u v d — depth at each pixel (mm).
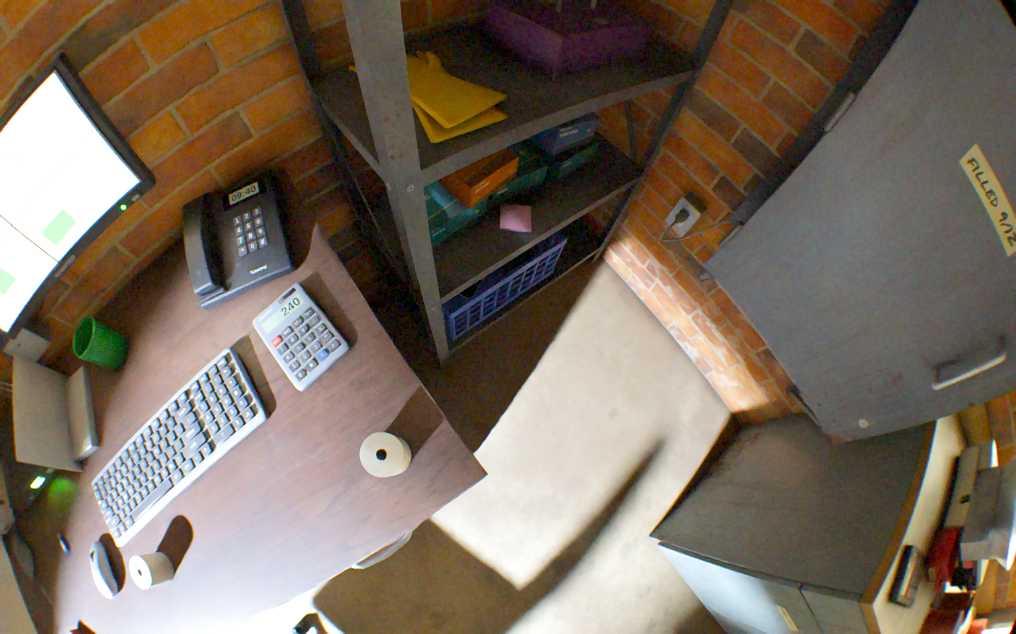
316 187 746
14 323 276
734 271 634
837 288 426
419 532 1040
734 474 944
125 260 500
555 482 1112
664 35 629
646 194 1038
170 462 397
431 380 1231
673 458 1140
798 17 336
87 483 374
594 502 1087
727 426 1182
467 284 805
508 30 500
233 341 496
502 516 1068
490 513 1071
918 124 168
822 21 297
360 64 268
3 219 185
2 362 310
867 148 266
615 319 1336
